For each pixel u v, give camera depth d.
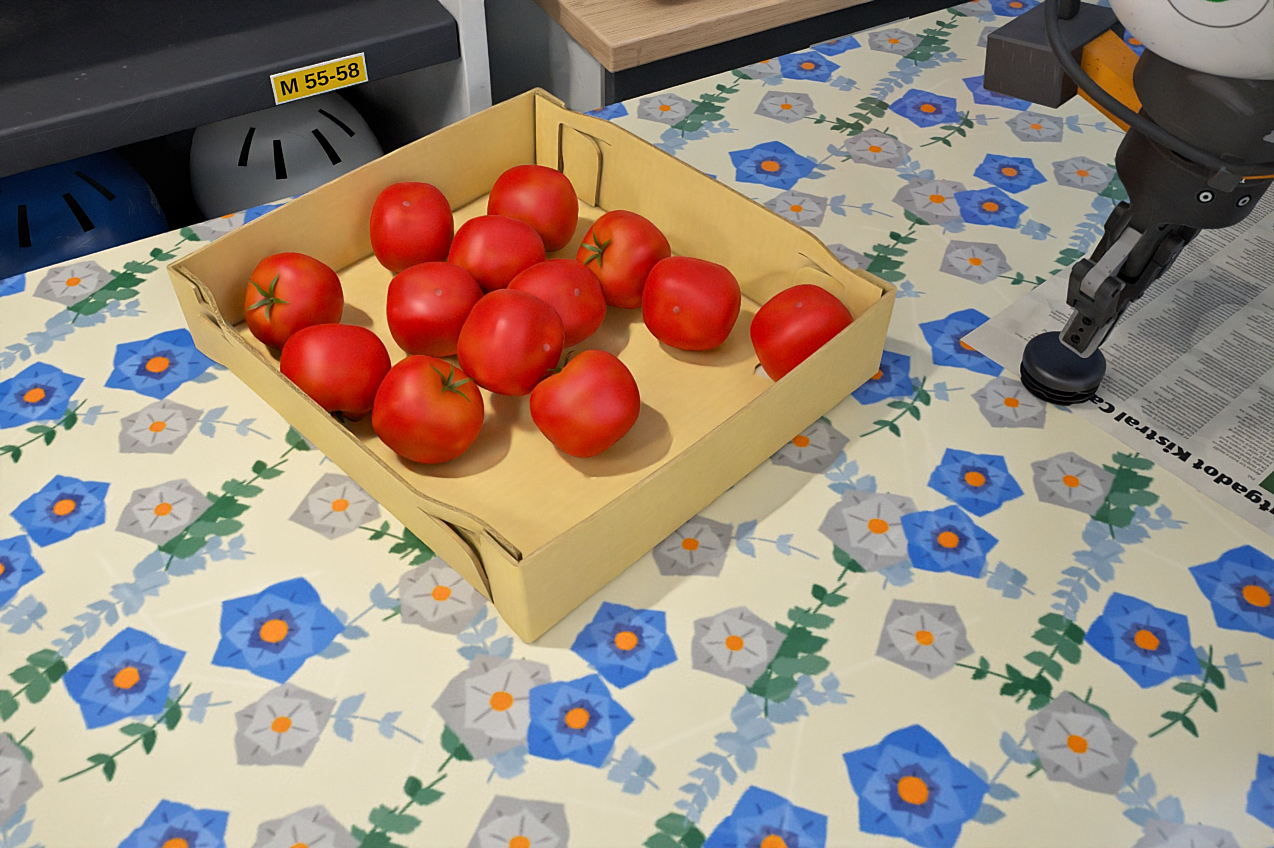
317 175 1.272
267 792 0.586
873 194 0.936
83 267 0.863
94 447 0.742
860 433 0.757
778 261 0.812
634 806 0.583
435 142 0.866
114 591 0.667
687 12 1.179
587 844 0.569
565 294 0.759
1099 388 0.788
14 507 0.708
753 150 0.976
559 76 1.284
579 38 1.186
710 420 0.760
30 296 0.841
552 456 0.737
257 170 1.261
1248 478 0.734
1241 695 0.629
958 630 0.655
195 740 0.605
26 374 0.786
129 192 1.245
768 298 0.830
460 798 0.585
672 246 0.876
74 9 1.128
